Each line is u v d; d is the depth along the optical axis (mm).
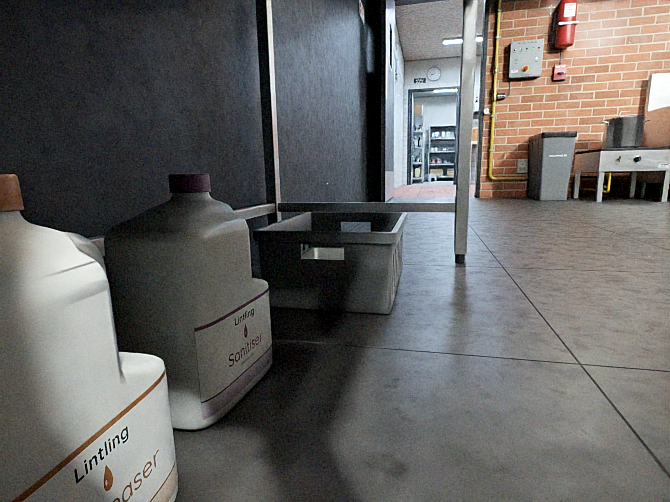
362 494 342
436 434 419
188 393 417
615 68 3715
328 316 773
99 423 245
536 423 434
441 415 451
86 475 235
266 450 400
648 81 3622
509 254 1315
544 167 3542
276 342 658
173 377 415
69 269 229
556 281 985
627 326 696
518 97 3947
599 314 756
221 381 443
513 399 480
